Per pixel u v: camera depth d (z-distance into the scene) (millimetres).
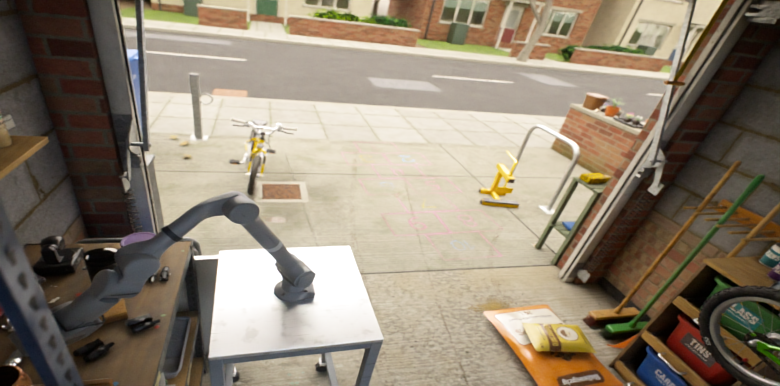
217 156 3922
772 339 1218
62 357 462
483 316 2353
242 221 888
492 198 3825
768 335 1247
